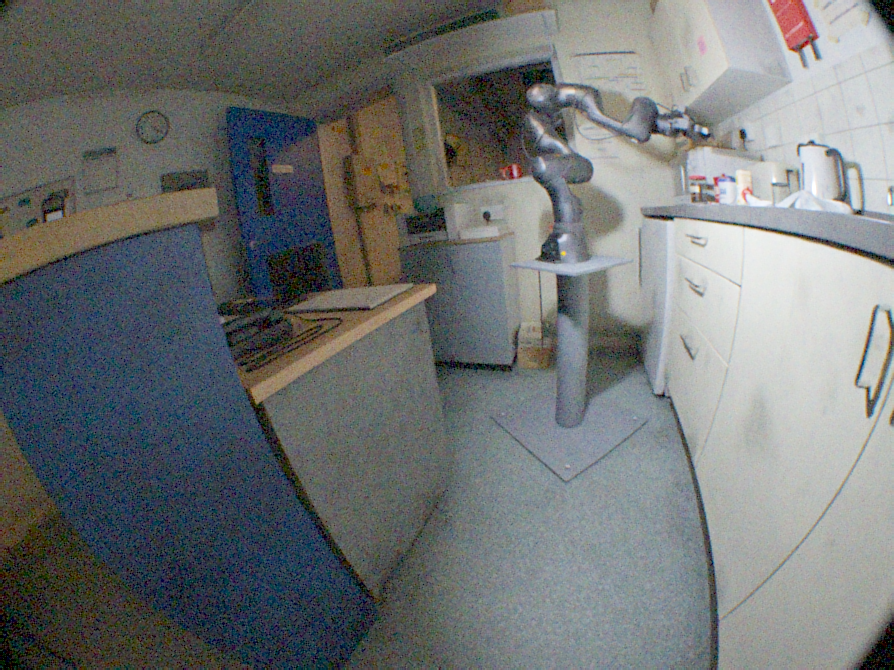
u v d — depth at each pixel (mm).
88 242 161
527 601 577
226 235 1915
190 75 1187
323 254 1164
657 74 1069
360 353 615
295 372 443
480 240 1554
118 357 205
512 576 662
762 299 389
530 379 1686
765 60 345
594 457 1015
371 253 3547
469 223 1771
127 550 166
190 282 285
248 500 341
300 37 1304
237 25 947
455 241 1615
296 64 1622
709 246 645
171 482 245
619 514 759
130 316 218
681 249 896
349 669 424
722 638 197
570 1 1065
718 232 573
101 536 142
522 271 1910
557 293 1090
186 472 266
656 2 718
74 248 147
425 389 867
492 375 1806
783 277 308
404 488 764
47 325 128
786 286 301
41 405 115
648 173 1349
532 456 1119
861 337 118
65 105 535
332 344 517
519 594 603
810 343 234
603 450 1036
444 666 435
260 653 272
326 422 525
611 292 1699
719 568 344
